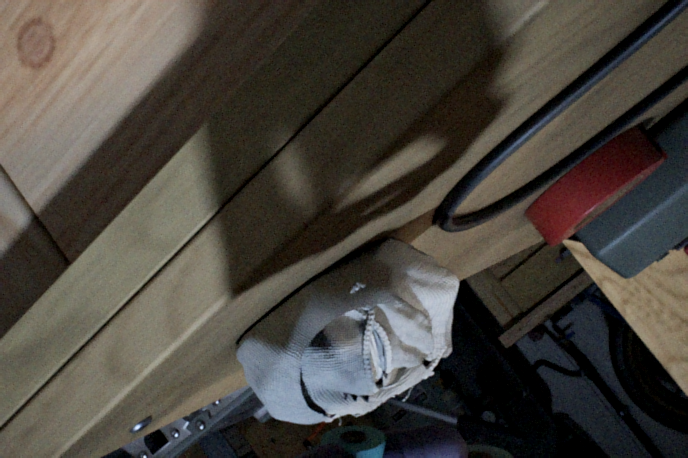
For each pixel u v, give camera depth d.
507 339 3.729
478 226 0.468
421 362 0.343
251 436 4.061
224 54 0.296
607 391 4.246
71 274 0.304
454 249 0.482
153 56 0.306
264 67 0.268
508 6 0.239
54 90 0.323
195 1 0.298
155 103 0.308
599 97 0.384
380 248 0.341
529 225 0.597
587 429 4.353
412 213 0.344
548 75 0.299
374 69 0.255
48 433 0.316
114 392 0.303
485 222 0.472
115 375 0.302
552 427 4.057
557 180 0.508
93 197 0.322
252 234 0.276
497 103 0.288
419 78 0.250
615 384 4.278
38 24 0.323
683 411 3.785
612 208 0.571
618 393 4.277
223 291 0.282
